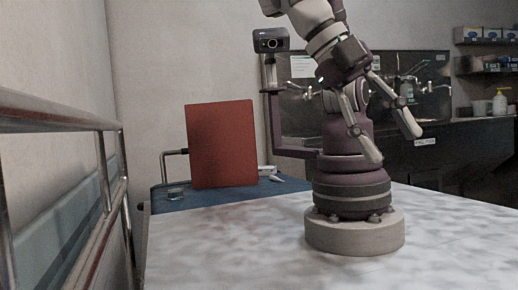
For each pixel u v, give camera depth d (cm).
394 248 47.6
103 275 89.8
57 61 64.4
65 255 48.1
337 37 30.0
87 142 87.8
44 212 44.2
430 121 251.1
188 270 47.1
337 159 49.6
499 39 275.0
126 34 184.7
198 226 67.5
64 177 60.8
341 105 32.1
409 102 231.3
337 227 47.7
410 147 188.1
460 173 218.4
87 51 103.6
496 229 52.3
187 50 196.7
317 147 167.2
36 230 38.0
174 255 53.1
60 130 21.4
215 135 114.6
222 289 40.9
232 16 205.1
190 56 197.4
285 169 189.4
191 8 196.3
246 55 209.4
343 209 48.7
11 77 40.7
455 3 268.8
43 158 49.8
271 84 84.0
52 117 17.9
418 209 66.3
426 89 247.6
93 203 75.4
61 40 69.6
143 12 187.3
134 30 186.1
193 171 116.0
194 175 116.1
